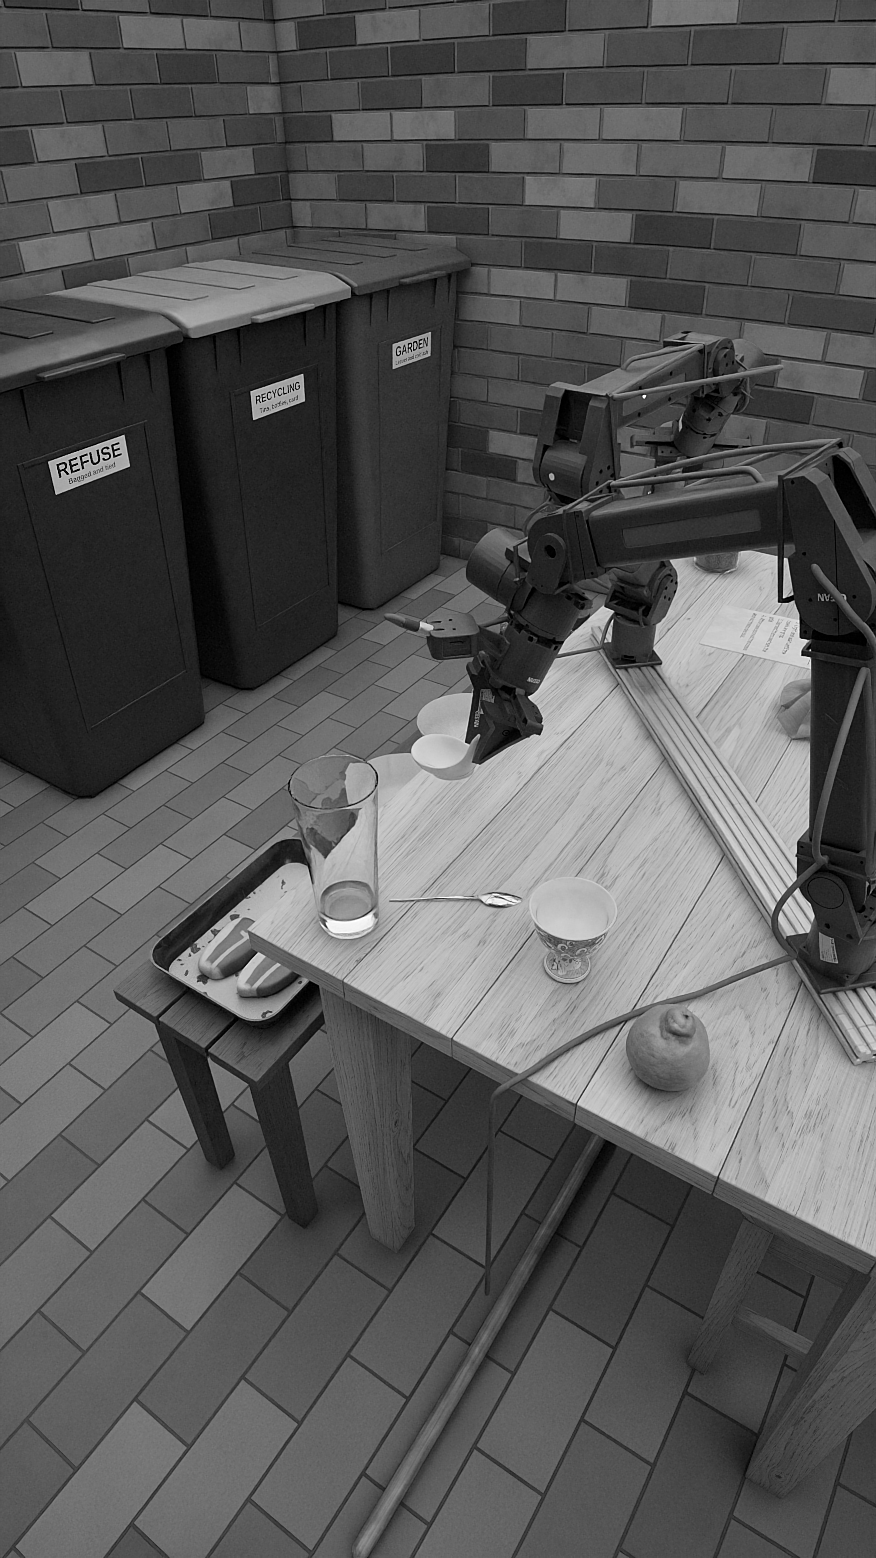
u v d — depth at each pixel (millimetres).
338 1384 1207
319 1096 1572
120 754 2274
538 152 2458
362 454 2679
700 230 2342
